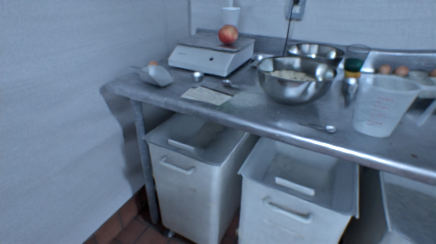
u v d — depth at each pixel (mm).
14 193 862
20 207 892
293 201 800
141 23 1165
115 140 1207
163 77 999
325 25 1171
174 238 1383
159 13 1256
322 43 1186
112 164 1231
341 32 1153
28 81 801
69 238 1113
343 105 836
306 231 834
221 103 837
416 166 583
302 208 795
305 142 679
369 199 954
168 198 1164
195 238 1217
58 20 834
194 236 1213
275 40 1272
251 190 869
